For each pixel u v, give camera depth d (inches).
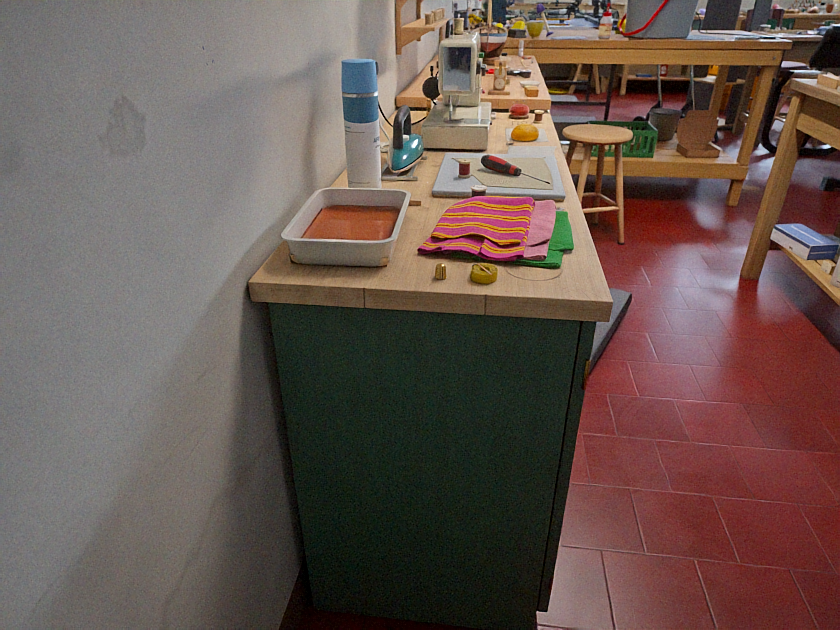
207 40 26.57
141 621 24.07
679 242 114.58
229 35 28.68
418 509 40.38
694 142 136.42
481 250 33.97
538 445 36.25
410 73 87.06
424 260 34.49
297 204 40.16
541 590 43.08
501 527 40.23
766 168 159.70
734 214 128.25
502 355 33.34
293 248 33.30
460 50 52.82
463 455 37.43
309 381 36.04
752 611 47.41
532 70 96.77
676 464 61.85
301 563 46.29
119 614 22.52
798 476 60.31
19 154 16.47
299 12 38.29
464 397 35.15
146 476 23.78
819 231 119.34
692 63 119.31
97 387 20.41
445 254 35.24
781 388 73.35
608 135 104.42
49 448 18.31
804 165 162.14
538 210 39.04
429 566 43.20
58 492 18.82
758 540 53.42
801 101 85.91
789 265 105.11
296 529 44.44
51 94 17.52
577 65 266.21
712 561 51.50
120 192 21.03
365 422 37.10
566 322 31.78
